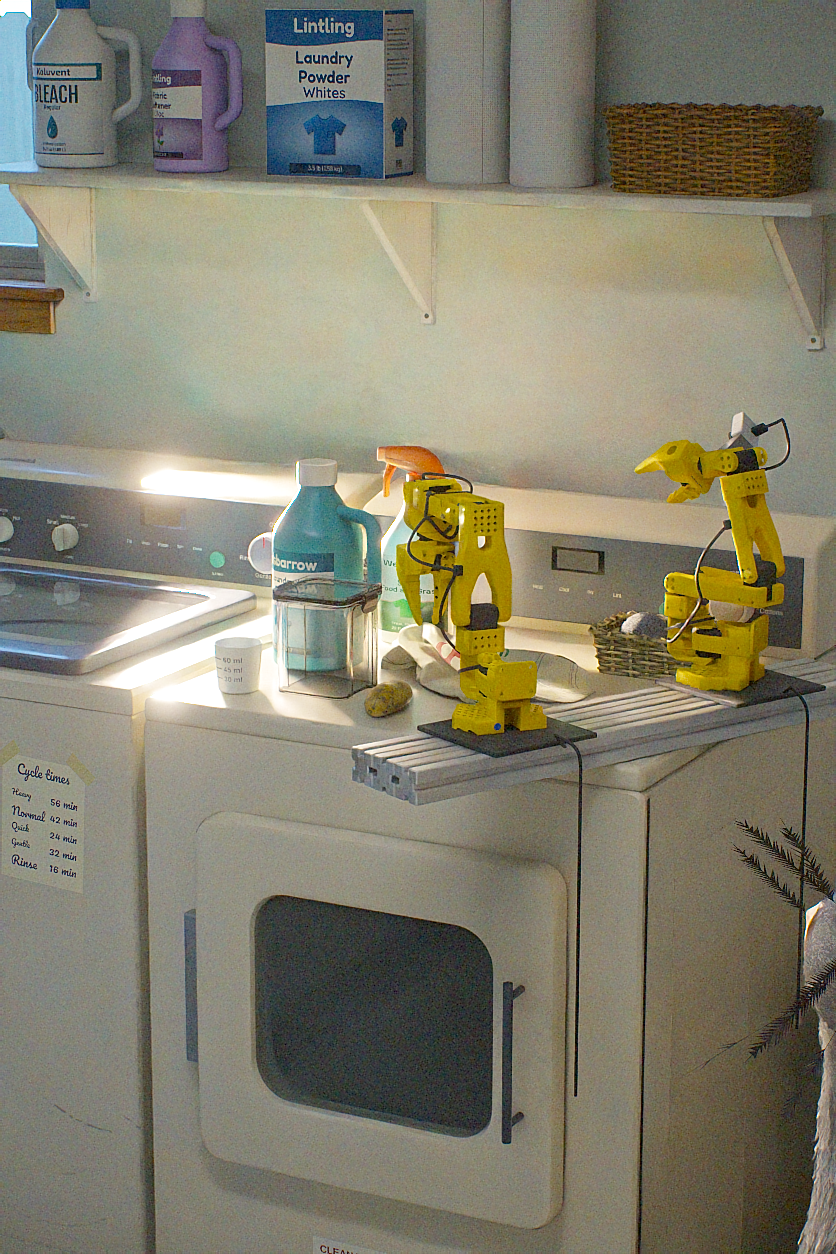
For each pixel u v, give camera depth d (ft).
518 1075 10.801
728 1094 11.634
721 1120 11.591
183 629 12.446
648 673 11.712
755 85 12.401
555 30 12.154
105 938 11.849
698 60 12.502
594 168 12.844
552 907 10.585
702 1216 11.511
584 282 12.985
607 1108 10.781
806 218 12.148
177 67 13.082
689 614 11.071
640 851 10.489
